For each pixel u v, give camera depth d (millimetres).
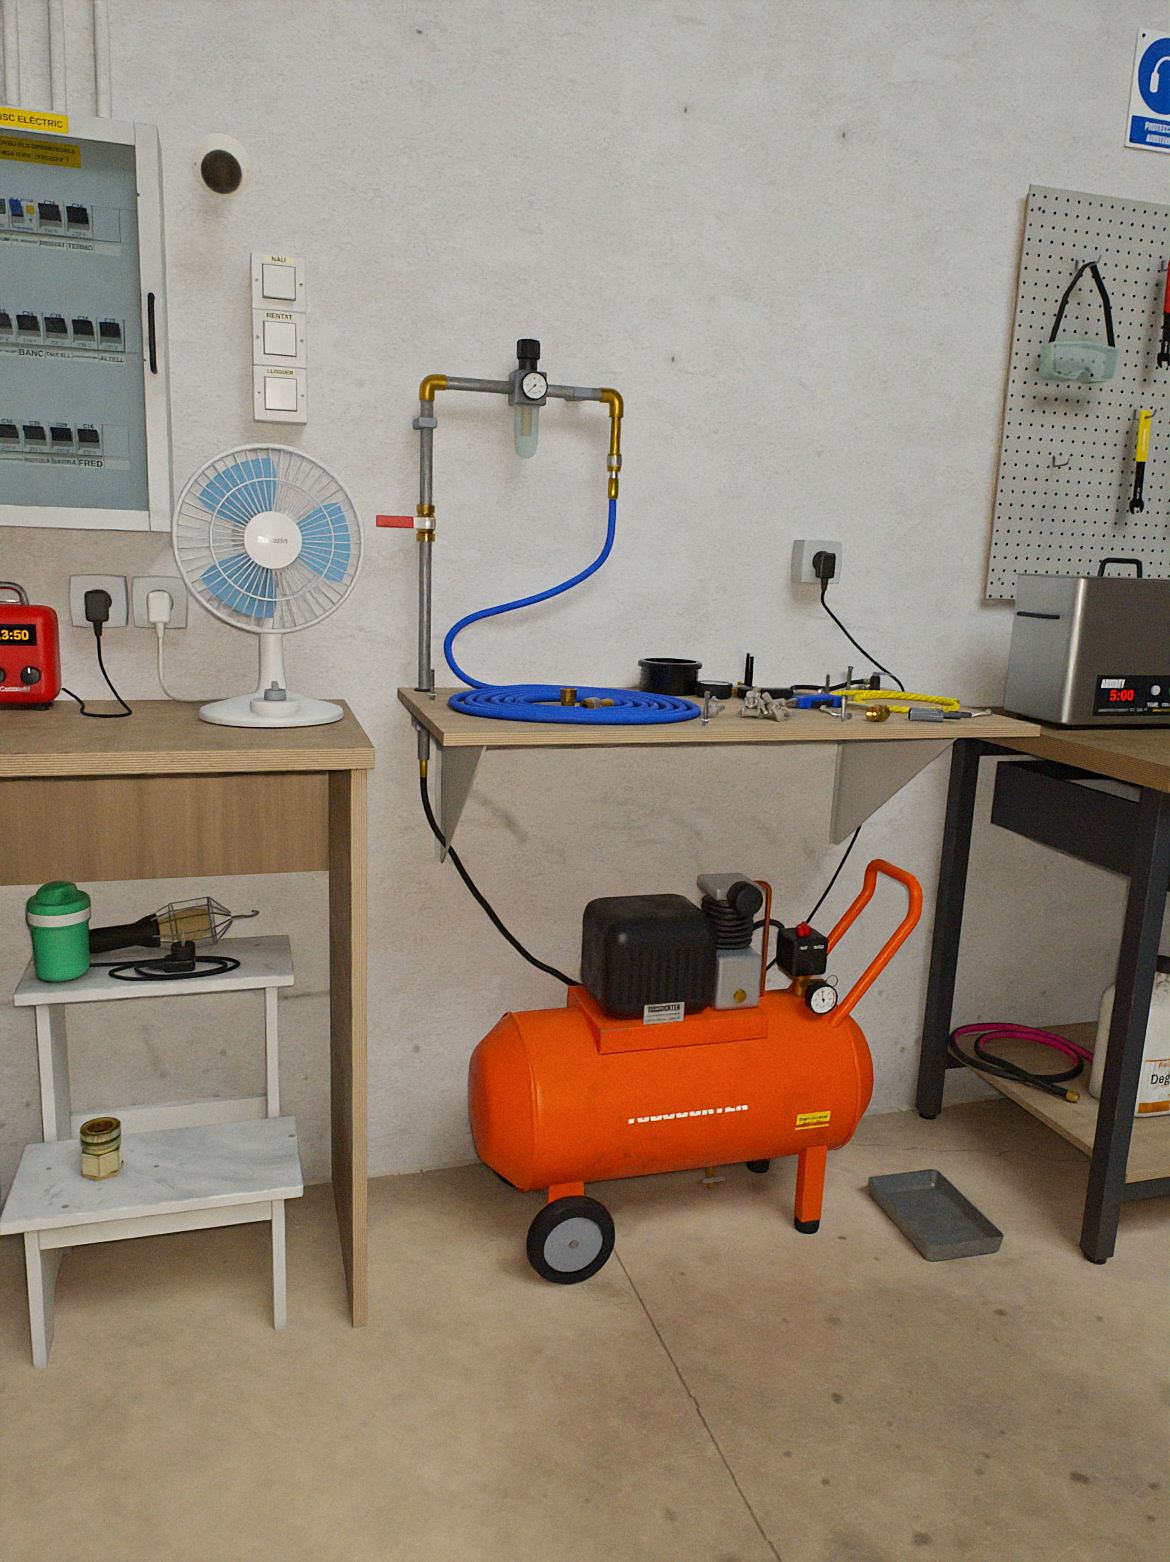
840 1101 1911
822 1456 1496
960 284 2108
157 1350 1642
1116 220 2148
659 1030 1837
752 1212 2040
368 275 1808
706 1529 1378
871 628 2200
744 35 1902
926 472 2166
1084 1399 1615
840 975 2344
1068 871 2462
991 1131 2361
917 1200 2093
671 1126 1823
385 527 1895
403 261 1819
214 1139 1745
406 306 1834
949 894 2293
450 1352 1660
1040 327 2147
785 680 2169
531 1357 1656
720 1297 1805
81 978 1711
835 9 1937
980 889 2403
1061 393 2189
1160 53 2125
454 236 1833
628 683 2077
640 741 1601
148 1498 1391
